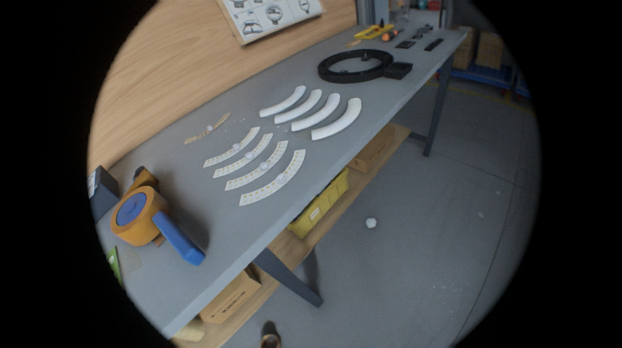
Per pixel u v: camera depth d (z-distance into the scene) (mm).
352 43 832
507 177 1102
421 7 4935
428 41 746
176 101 653
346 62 719
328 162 379
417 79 536
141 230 303
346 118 445
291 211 327
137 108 570
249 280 757
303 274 990
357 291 887
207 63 676
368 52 702
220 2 574
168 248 312
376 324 778
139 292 260
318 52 872
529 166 1104
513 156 1192
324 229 969
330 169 367
